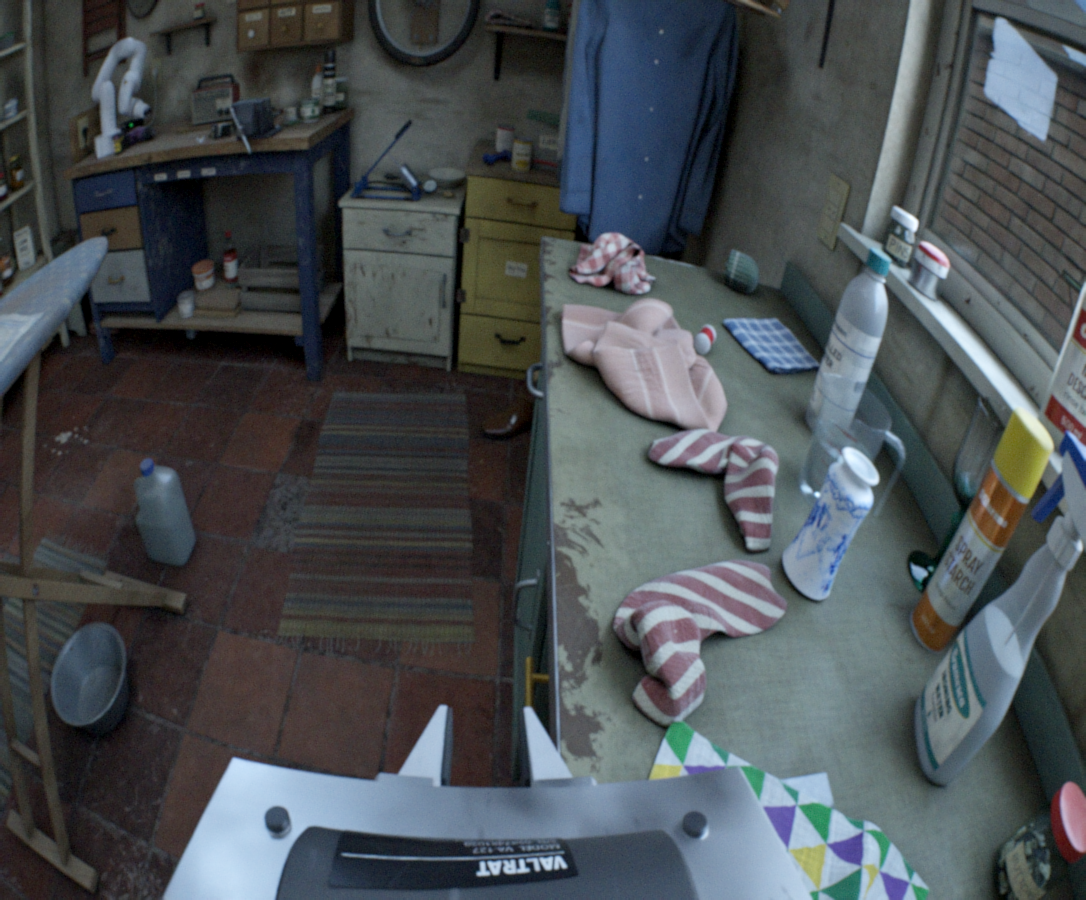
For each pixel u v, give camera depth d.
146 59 1.864
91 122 1.671
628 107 1.371
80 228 1.751
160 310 2.039
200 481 1.736
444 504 1.857
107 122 1.612
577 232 2.510
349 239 2.077
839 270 0.918
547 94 2.177
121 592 1.106
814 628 0.482
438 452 2.035
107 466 1.682
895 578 0.544
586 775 0.366
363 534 1.708
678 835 0.101
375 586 1.579
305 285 2.017
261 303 2.173
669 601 0.474
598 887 0.070
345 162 2.217
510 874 0.072
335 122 1.943
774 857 0.093
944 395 0.624
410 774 0.137
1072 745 0.309
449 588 1.620
